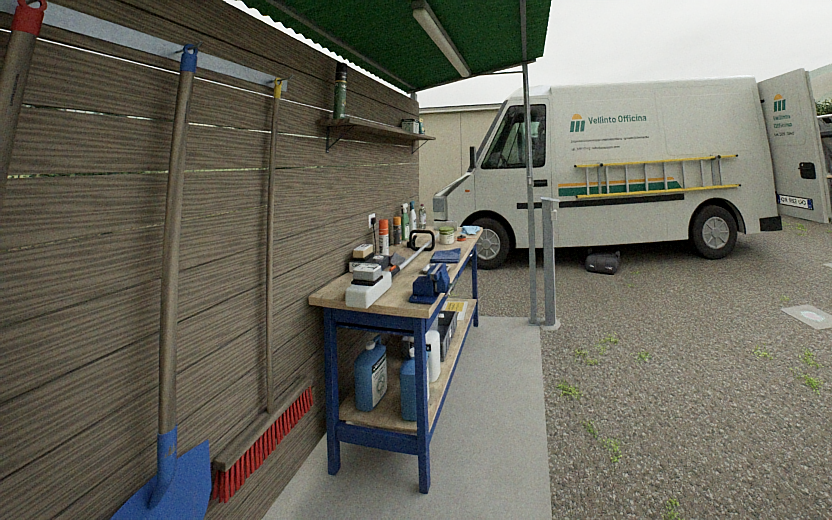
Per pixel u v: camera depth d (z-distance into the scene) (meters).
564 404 1.508
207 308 0.790
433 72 2.606
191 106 0.785
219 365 0.792
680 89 3.763
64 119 0.509
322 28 1.485
